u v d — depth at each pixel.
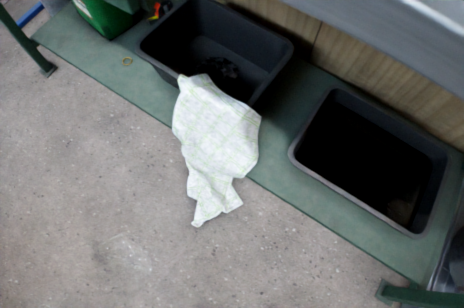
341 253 0.939
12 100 1.119
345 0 0.144
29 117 1.091
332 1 0.149
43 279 0.874
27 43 1.000
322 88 0.937
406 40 0.142
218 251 0.931
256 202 0.994
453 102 0.781
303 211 0.787
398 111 0.953
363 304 0.880
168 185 1.007
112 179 1.009
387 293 0.853
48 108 1.108
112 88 0.915
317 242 0.950
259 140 0.862
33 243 0.915
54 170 1.013
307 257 0.932
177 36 0.917
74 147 1.049
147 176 1.017
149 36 0.818
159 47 0.875
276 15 0.926
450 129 0.868
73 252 0.912
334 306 0.877
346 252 0.940
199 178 0.967
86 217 0.956
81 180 1.003
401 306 0.873
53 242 0.920
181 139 0.832
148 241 0.935
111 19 0.917
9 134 1.061
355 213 0.789
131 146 1.057
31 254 0.901
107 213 0.964
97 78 0.928
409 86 0.840
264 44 0.867
